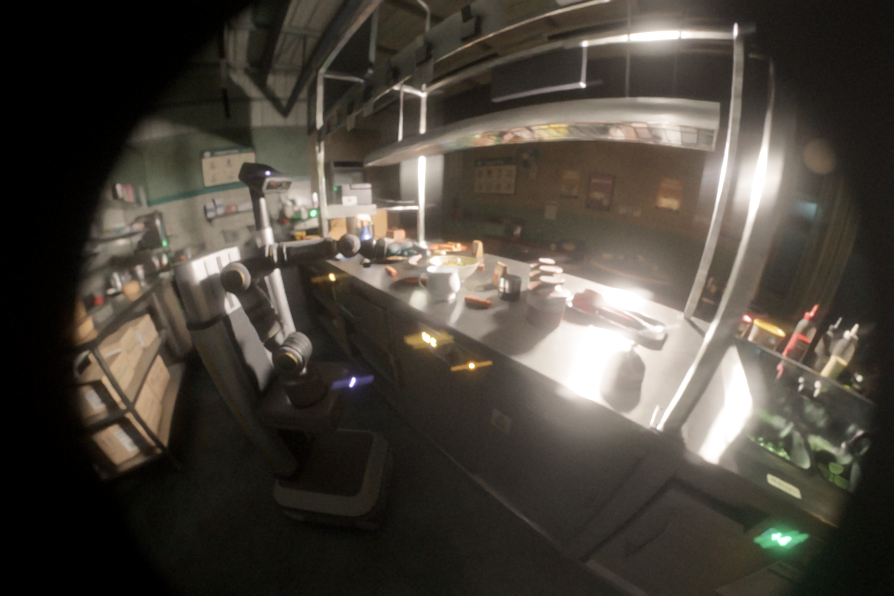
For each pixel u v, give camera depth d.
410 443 1.306
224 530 0.675
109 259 0.924
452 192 4.803
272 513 0.823
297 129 2.817
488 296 0.778
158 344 1.033
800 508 0.164
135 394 0.650
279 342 0.580
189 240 2.327
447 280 0.698
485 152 3.927
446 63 2.682
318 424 0.656
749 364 0.471
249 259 0.478
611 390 0.409
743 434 0.295
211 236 2.568
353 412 1.458
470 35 0.286
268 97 2.241
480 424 0.813
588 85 2.413
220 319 0.499
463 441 0.904
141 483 0.648
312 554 0.722
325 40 1.177
